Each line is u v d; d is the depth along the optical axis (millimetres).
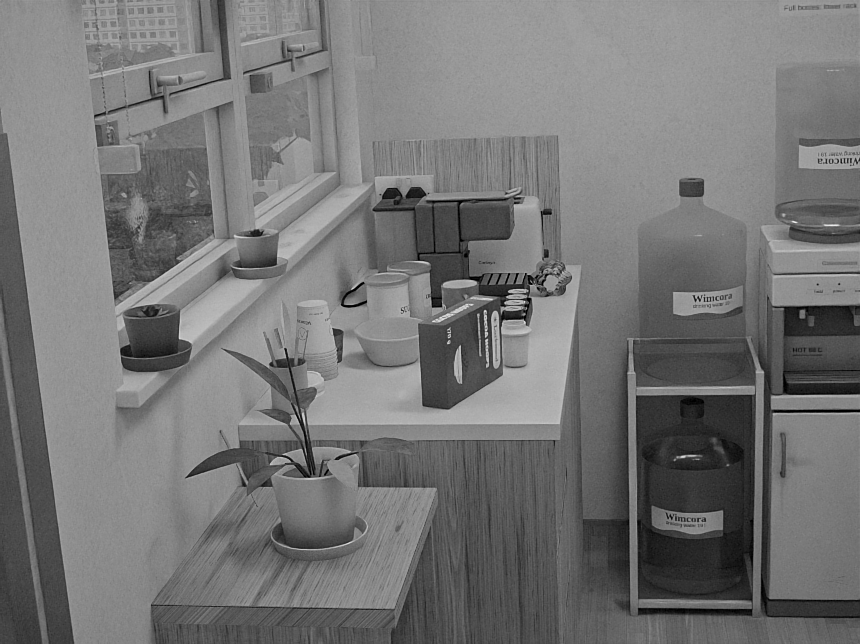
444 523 2289
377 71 3544
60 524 1570
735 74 3421
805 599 3367
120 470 1760
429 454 2260
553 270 3067
